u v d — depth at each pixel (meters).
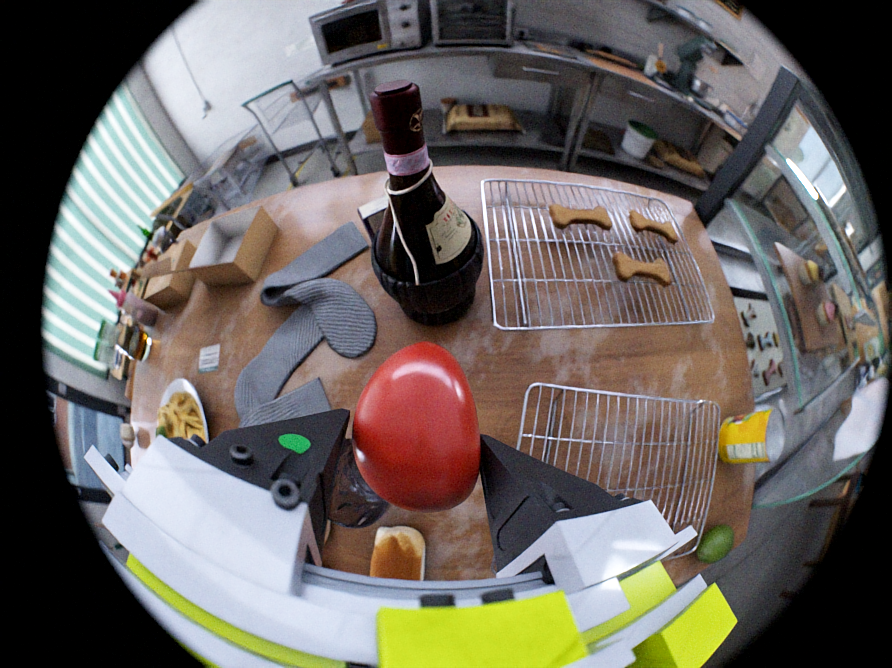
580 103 1.127
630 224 0.355
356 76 1.288
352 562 0.226
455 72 1.411
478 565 0.230
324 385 0.306
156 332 0.336
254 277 0.358
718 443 0.236
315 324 0.328
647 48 0.863
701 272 0.363
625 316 0.333
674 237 0.337
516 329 0.298
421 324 0.332
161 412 0.230
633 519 0.055
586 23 0.840
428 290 0.231
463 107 1.483
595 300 0.342
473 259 0.237
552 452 0.278
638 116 1.543
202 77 0.651
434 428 0.086
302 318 0.332
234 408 0.290
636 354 0.315
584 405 0.295
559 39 1.027
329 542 0.234
